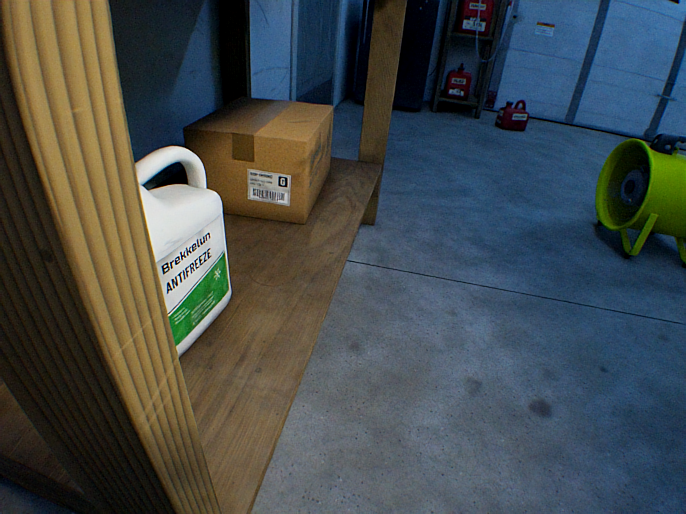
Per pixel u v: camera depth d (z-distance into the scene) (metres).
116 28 0.779
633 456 0.713
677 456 0.708
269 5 1.504
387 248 1.312
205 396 0.506
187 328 0.548
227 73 1.247
